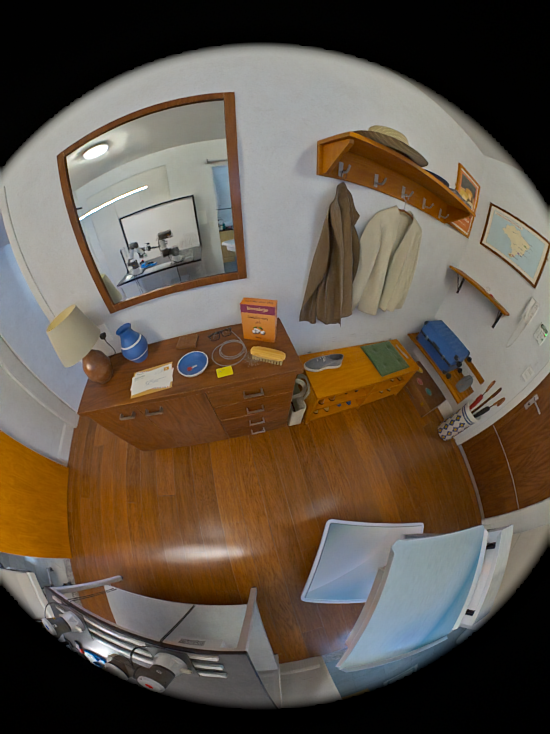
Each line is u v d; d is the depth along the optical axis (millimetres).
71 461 1218
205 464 1340
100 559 686
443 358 1108
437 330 1151
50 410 1127
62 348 508
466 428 1021
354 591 558
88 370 692
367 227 663
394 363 1270
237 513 1114
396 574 244
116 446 1387
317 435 1462
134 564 755
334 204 533
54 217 260
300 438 1455
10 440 512
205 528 1035
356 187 516
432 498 975
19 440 637
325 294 924
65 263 457
